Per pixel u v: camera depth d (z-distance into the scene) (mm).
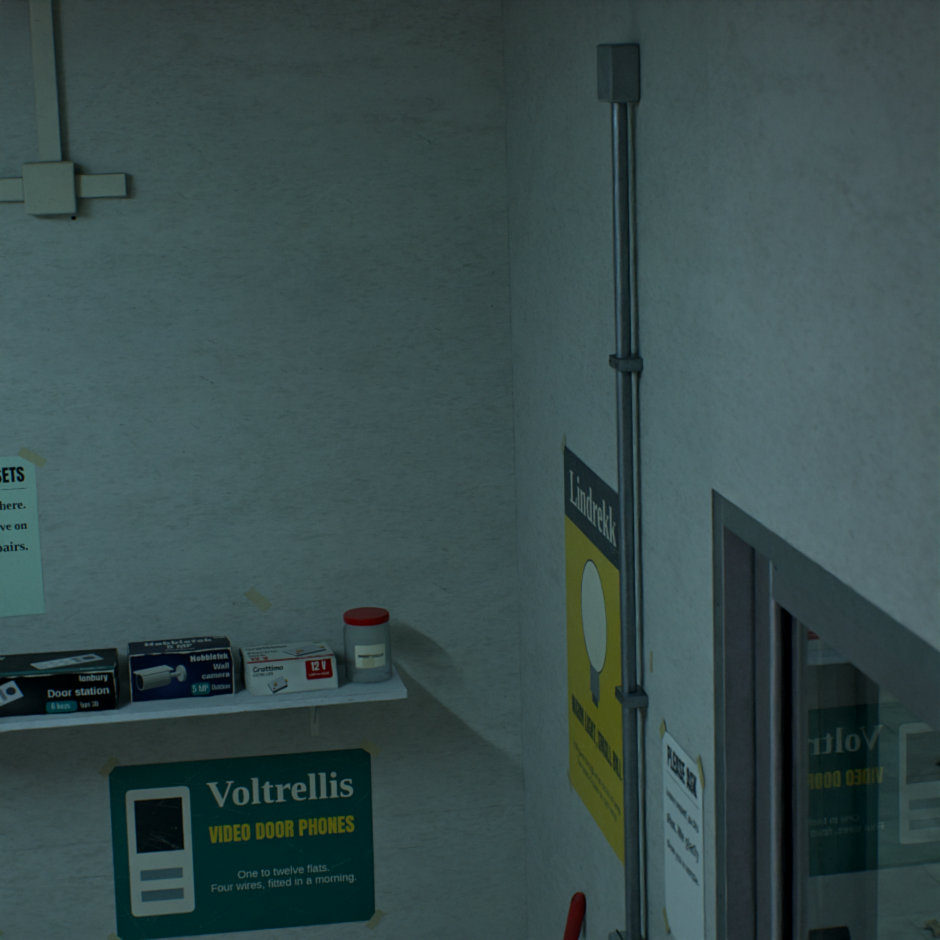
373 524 4243
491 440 4251
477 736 4357
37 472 4118
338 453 4206
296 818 4325
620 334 3240
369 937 4397
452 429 4234
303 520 4219
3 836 4236
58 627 4179
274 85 4059
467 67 4111
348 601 4263
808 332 2486
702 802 3058
